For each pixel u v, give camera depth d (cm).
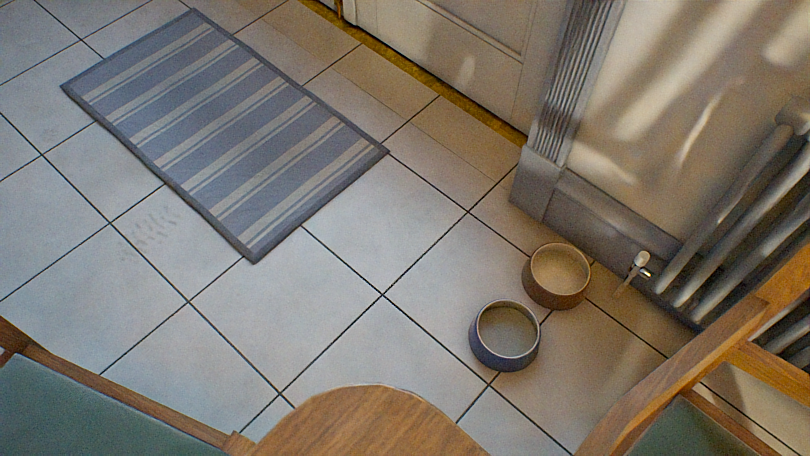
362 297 150.5
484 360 140.2
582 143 136.3
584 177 143.1
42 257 154.9
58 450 85.3
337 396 61.2
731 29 96.6
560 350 144.2
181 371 139.9
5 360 95.7
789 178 91.5
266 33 200.3
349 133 177.4
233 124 178.8
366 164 171.5
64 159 171.4
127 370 139.8
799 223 95.7
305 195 165.5
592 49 115.3
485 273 154.7
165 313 147.4
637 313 149.6
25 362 93.2
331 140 176.0
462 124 180.9
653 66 110.9
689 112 111.8
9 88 185.3
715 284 128.1
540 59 154.8
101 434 86.8
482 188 168.7
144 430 87.6
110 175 168.8
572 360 142.9
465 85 182.4
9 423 87.2
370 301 150.0
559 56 122.2
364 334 145.4
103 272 152.9
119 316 146.8
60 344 142.8
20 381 90.7
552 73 126.0
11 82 186.7
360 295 150.8
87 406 89.1
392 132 178.8
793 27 90.1
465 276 154.1
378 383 62.1
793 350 124.2
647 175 128.9
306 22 203.5
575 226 153.8
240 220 160.9
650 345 145.4
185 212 162.8
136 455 85.3
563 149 138.5
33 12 203.7
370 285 152.5
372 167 171.9
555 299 145.9
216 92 185.4
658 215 134.3
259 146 174.6
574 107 128.5
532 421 135.4
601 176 138.9
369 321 147.2
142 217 161.8
